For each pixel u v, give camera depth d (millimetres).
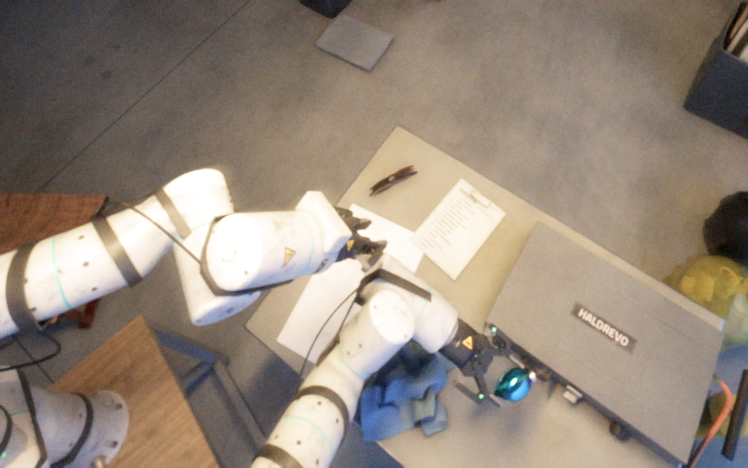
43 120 2590
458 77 2648
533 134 2444
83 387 1307
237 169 2396
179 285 2107
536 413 1247
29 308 725
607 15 2848
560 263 1353
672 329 1254
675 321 1264
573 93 2566
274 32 2868
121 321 2036
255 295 806
